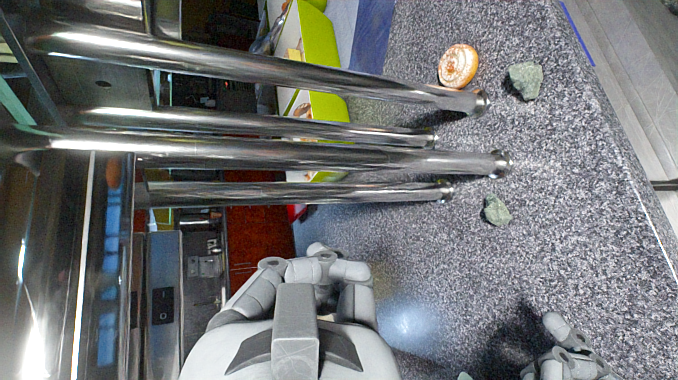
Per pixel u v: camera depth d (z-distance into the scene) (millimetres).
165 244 254
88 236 182
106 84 343
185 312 3546
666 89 433
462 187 500
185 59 286
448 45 523
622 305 317
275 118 429
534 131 396
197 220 3565
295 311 105
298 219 1201
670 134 431
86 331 167
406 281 626
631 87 467
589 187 343
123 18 273
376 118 718
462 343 501
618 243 320
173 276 249
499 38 439
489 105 454
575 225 356
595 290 339
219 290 3770
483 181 465
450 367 524
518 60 414
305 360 96
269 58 321
